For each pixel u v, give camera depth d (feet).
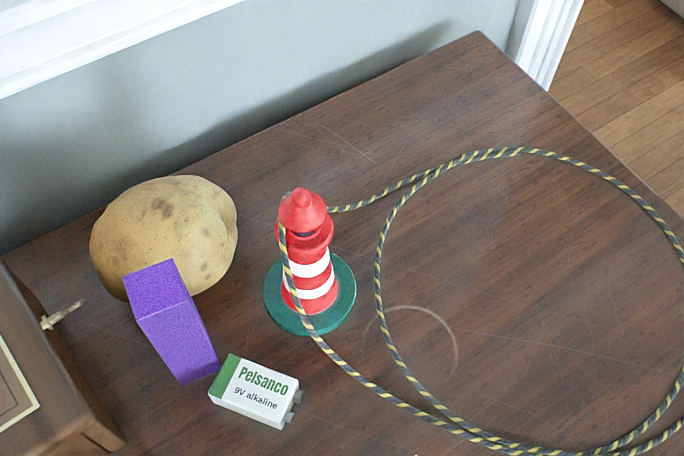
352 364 1.222
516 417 1.178
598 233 1.387
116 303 1.273
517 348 1.247
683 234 1.392
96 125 1.320
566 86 5.062
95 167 1.408
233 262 1.327
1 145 1.221
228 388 1.133
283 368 1.214
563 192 1.441
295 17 1.415
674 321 1.285
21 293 1.020
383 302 1.290
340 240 1.361
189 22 1.260
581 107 4.952
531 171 1.469
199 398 1.180
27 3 0.976
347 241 1.360
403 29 1.668
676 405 1.196
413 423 1.167
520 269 1.337
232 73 1.433
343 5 1.473
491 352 1.241
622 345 1.256
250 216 1.386
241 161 1.461
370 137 1.507
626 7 5.573
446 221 1.393
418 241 1.365
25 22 0.990
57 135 1.281
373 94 1.577
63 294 1.280
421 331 1.260
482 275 1.327
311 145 1.490
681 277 1.337
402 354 1.235
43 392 0.930
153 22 1.180
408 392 1.197
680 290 1.321
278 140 1.495
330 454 1.135
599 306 1.298
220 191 1.215
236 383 1.138
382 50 1.684
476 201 1.422
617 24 5.456
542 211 1.413
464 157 1.458
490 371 1.222
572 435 1.163
